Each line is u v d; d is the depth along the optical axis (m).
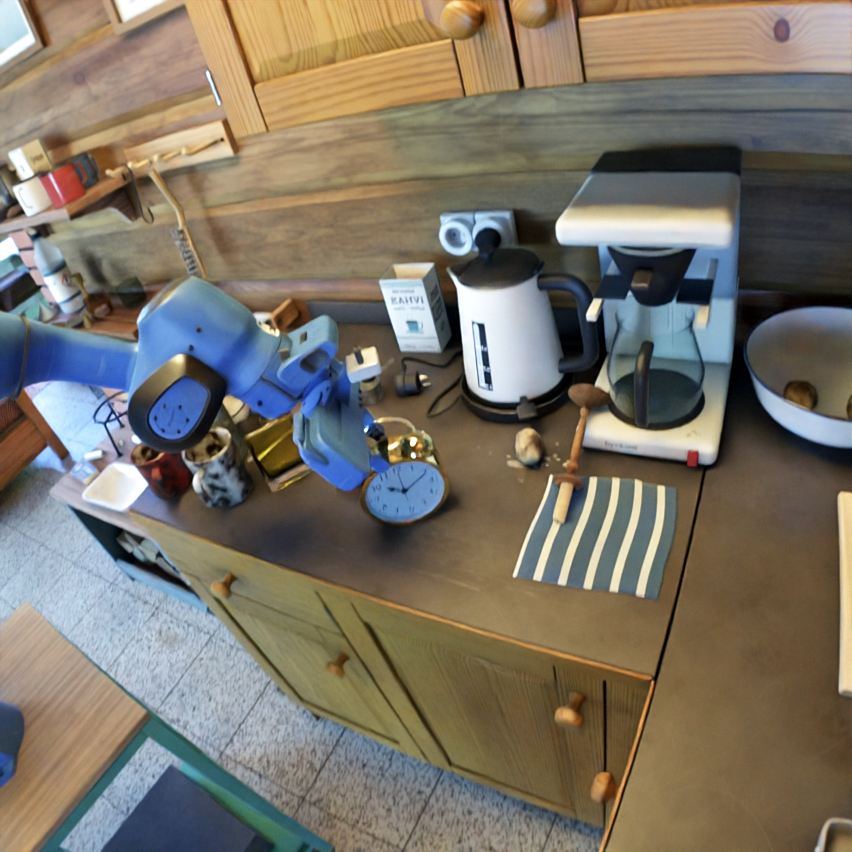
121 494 1.727
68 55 1.141
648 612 0.623
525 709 0.786
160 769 1.537
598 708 0.676
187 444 0.611
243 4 0.578
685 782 0.479
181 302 0.563
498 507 0.796
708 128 0.738
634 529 0.711
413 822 1.304
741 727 0.501
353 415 0.706
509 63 0.510
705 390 0.809
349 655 0.949
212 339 0.581
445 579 0.727
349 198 1.100
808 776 0.447
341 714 1.302
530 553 0.724
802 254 0.786
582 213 0.640
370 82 0.583
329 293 1.294
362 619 0.810
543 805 1.110
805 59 0.394
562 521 0.741
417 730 1.092
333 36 0.566
